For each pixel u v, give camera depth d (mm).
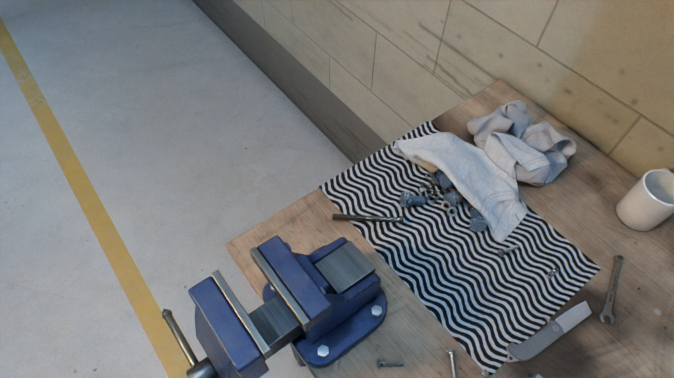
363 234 796
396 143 904
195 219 1820
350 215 805
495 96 1008
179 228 1794
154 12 2630
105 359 1497
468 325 705
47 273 1671
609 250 787
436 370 665
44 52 2404
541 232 805
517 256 776
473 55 1078
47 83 2265
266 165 1986
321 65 1758
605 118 877
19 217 1809
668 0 687
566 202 845
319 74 1814
